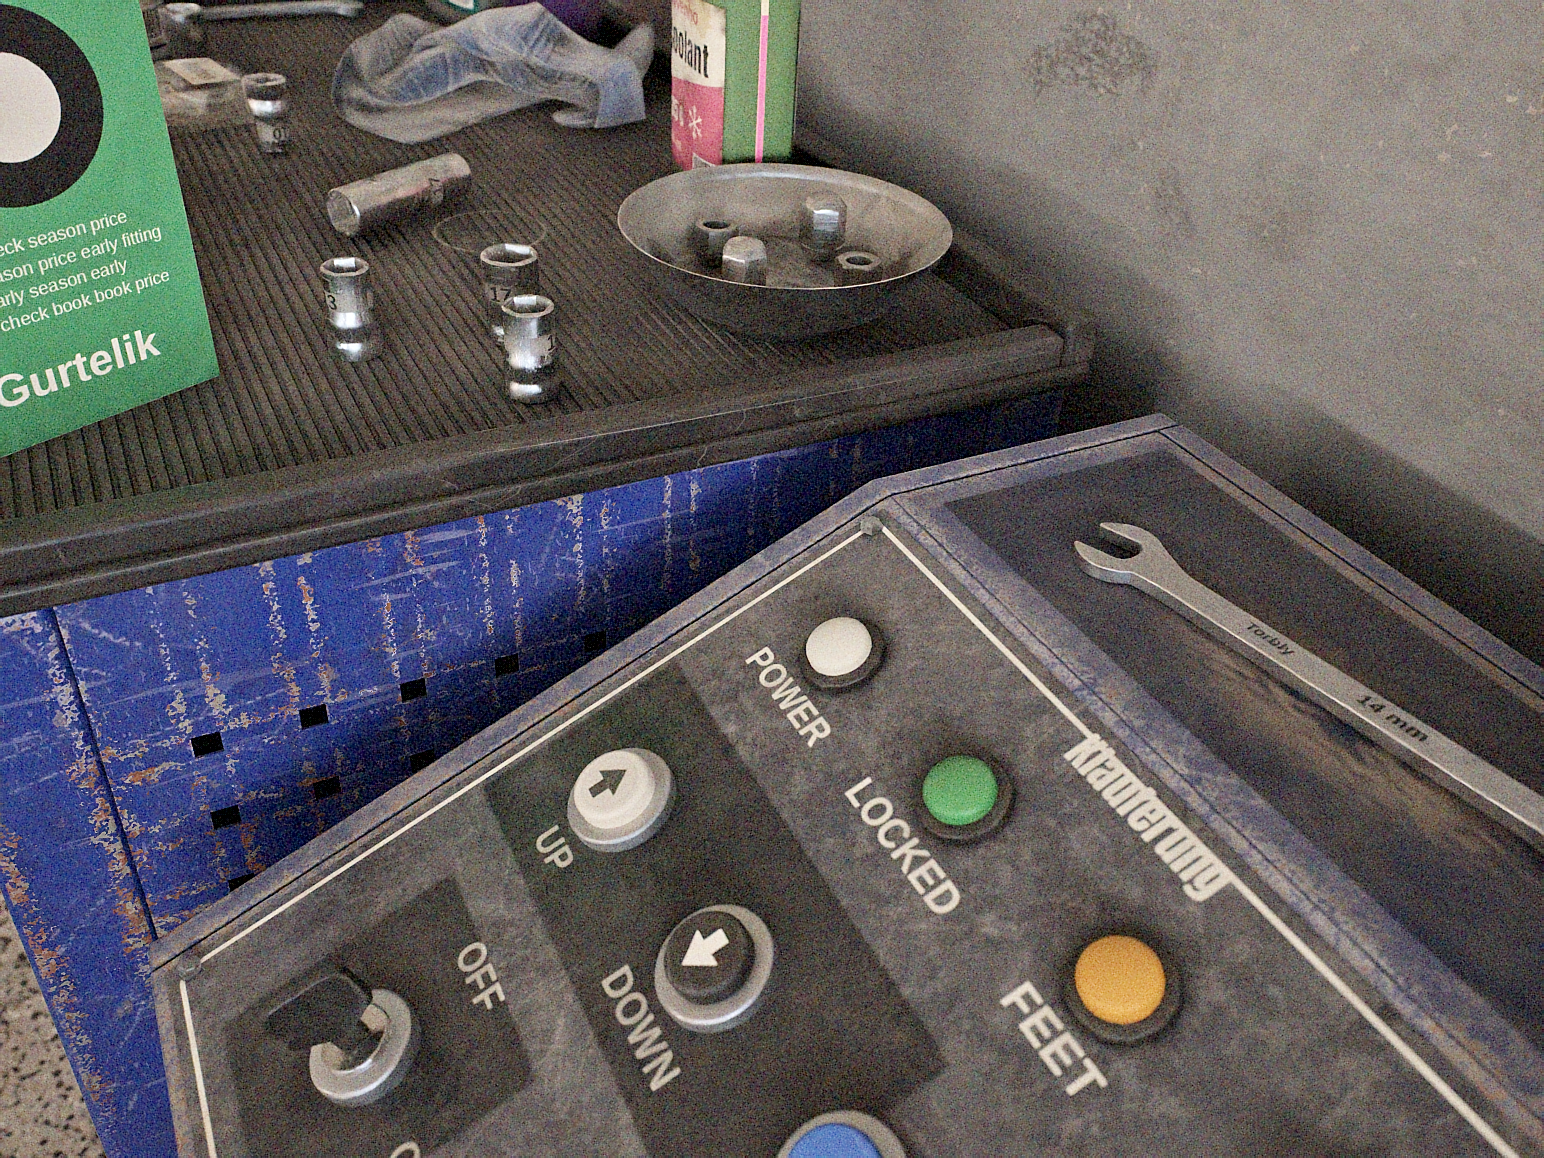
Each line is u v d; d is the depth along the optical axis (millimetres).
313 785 558
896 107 808
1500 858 350
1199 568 451
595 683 464
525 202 718
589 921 398
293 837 546
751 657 447
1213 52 582
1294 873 342
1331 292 554
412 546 498
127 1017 555
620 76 799
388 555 496
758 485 559
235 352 564
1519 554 505
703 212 657
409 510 482
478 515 497
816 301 554
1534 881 344
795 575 466
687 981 360
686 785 420
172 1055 415
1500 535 511
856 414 556
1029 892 359
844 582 456
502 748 456
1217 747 379
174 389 530
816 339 599
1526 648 512
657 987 370
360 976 411
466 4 967
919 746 402
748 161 696
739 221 664
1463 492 520
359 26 981
